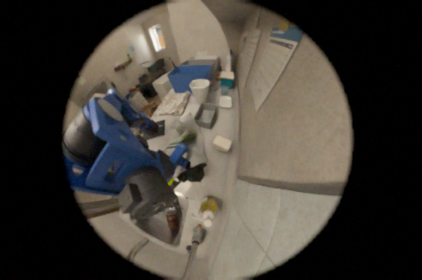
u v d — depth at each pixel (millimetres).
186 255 167
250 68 257
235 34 419
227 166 364
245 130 286
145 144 98
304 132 58
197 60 618
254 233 72
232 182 265
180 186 329
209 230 239
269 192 89
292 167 68
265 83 147
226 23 330
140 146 72
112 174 896
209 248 192
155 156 124
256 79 198
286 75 78
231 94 581
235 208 182
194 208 287
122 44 676
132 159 62
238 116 373
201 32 448
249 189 150
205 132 441
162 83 1012
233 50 593
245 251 60
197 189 324
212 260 120
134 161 64
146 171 73
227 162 372
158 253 134
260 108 181
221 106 495
